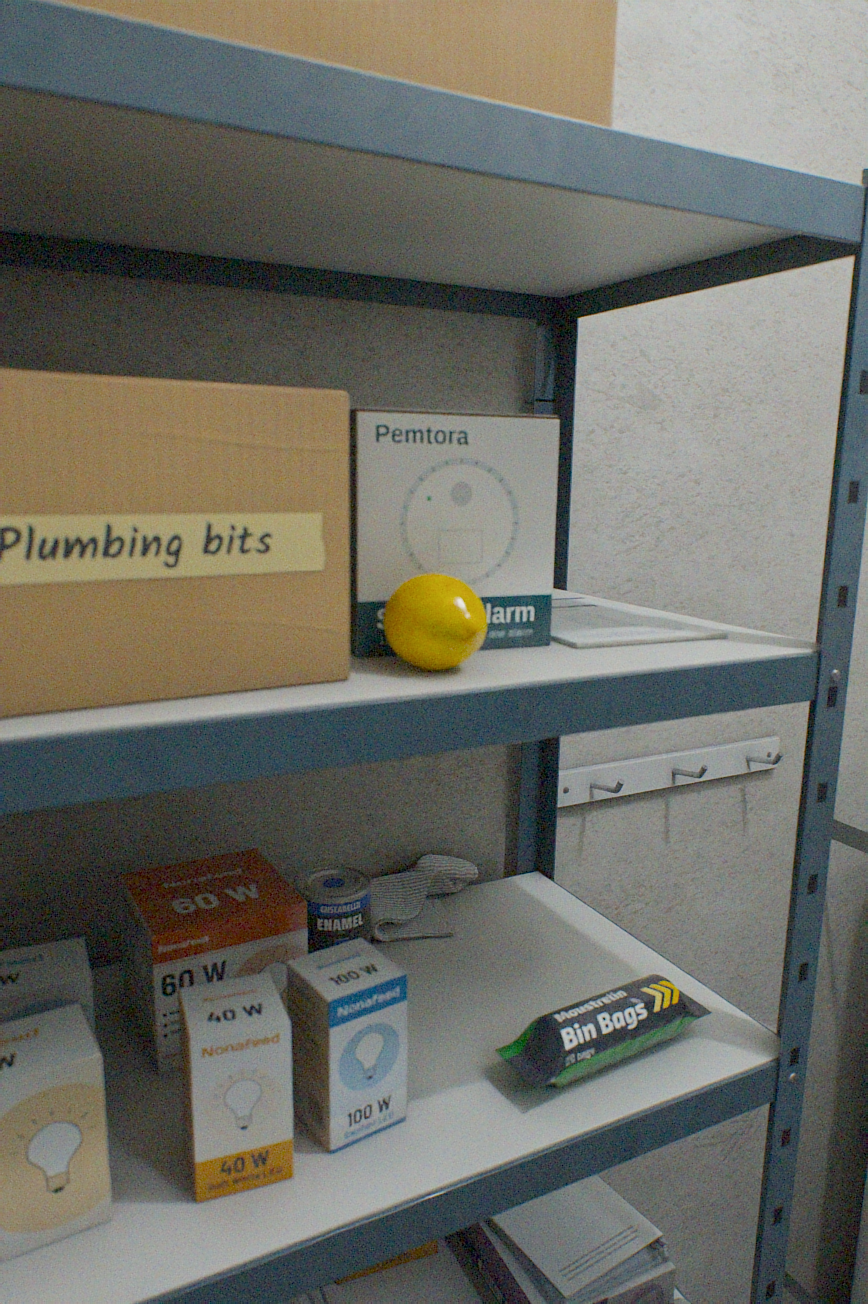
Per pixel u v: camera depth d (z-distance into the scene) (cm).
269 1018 60.0
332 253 79.1
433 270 85.2
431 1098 70.4
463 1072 73.5
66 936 88.7
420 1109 69.1
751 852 131.6
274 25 46.8
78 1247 56.5
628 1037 73.0
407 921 95.4
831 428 123.3
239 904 75.5
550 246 75.4
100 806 87.9
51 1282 54.0
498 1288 91.5
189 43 41.8
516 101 52.5
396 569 63.0
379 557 62.4
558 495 101.5
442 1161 64.0
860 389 65.3
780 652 67.8
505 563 66.1
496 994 84.5
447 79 50.7
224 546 50.8
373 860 102.9
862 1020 151.7
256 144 52.6
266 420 50.8
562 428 99.9
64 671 47.8
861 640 134.0
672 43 101.2
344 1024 63.0
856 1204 161.1
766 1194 78.0
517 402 100.6
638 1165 132.9
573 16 52.9
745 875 131.9
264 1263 56.0
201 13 45.4
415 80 50.1
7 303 76.6
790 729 130.6
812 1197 154.5
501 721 56.6
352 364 91.2
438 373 95.6
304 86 44.4
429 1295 92.6
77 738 45.2
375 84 46.0
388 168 56.5
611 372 105.5
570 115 53.9
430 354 94.8
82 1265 55.2
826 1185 155.8
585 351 103.4
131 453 47.5
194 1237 57.3
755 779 129.2
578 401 104.1
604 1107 69.7
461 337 96.1
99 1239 57.1
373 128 46.3
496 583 66.1
